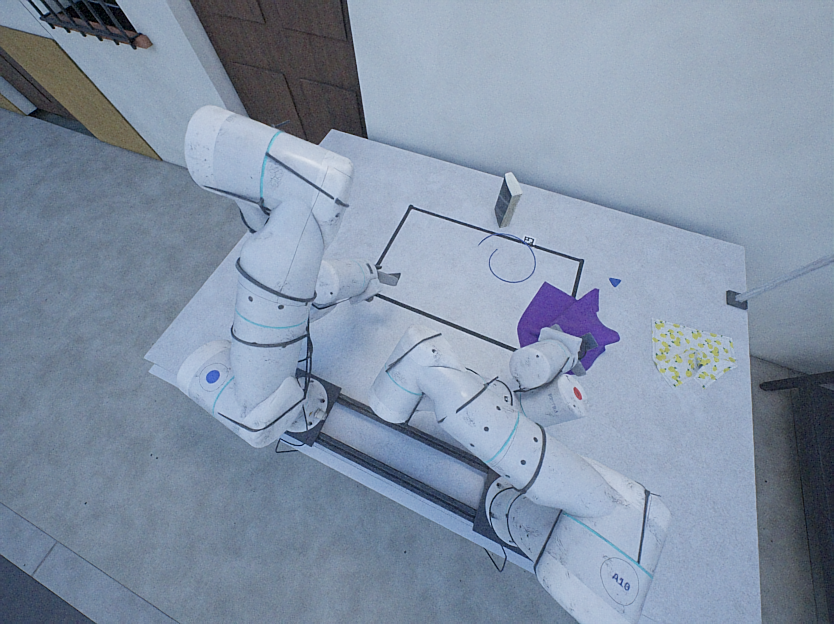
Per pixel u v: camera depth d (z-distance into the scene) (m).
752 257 1.246
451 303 1.053
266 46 1.414
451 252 1.145
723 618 0.696
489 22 0.929
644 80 0.903
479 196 1.265
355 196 1.275
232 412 0.474
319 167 0.342
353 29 1.097
